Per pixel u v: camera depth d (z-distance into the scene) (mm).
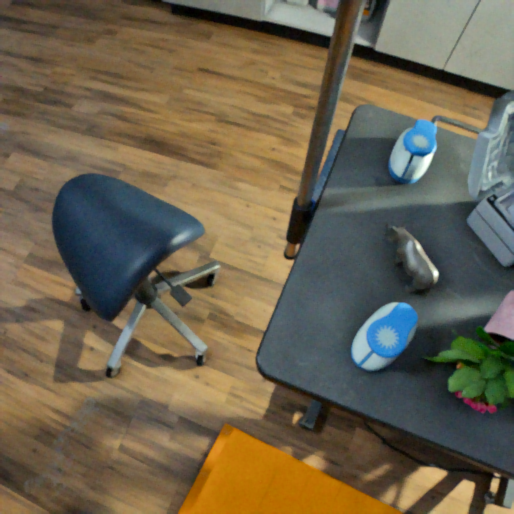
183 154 1654
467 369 525
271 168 1607
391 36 1571
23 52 1938
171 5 1906
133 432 1336
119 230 894
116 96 1785
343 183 684
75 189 923
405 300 615
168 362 1398
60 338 1447
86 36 1939
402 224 603
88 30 1953
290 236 744
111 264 888
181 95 1760
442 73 1676
